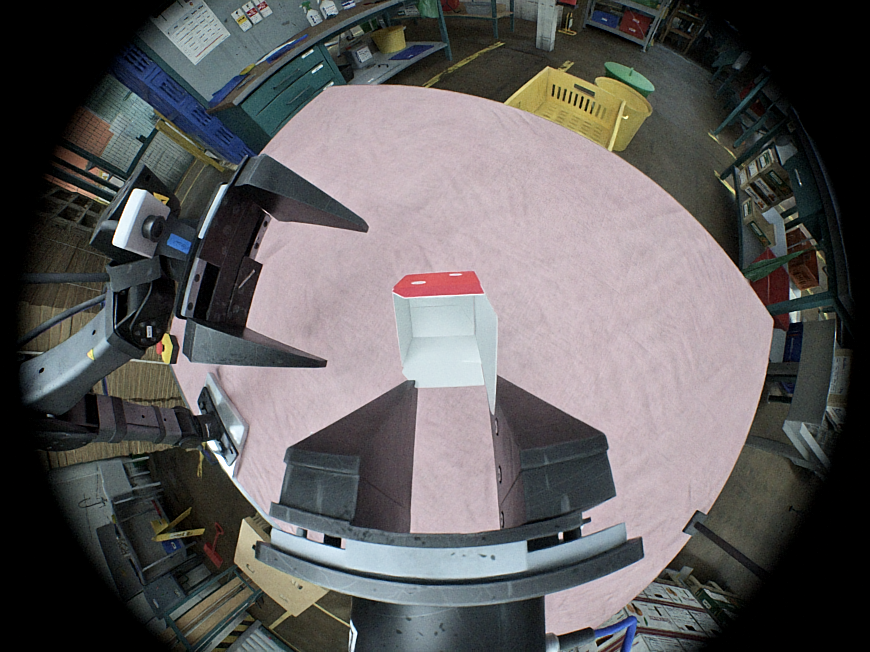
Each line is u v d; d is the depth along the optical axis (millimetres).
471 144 415
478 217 391
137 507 1005
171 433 243
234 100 535
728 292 277
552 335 349
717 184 858
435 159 422
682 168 946
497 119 417
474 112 429
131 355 120
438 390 366
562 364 341
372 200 429
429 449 356
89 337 75
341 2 592
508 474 73
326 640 845
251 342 131
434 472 350
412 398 138
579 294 349
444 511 337
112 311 94
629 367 319
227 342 121
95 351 76
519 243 375
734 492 548
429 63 1437
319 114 524
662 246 328
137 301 115
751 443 398
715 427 250
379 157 445
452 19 1689
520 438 64
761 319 236
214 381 435
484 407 352
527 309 360
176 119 673
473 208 395
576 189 370
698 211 901
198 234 113
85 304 74
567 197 371
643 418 301
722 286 283
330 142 483
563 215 368
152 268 108
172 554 827
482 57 1366
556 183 377
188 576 877
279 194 129
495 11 1032
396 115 462
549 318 353
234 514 1168
